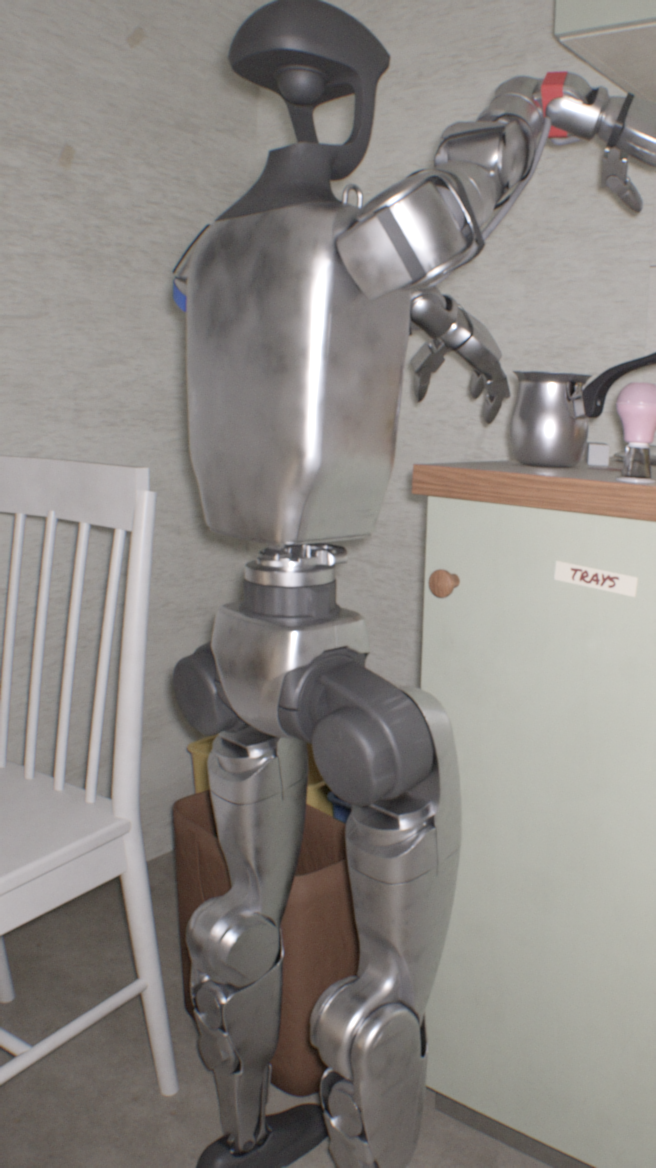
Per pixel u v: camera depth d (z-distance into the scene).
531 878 1.003
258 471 0.786
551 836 0.982
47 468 1.165
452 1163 1.130
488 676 1.000
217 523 0.842
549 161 1.500
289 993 1.205
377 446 0.802
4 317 1.462
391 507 1.777
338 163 0.808
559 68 1.466
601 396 1.001
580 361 1.521
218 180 1.790
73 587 1.143
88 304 1.593
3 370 1.476
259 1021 1.036
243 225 0.766
